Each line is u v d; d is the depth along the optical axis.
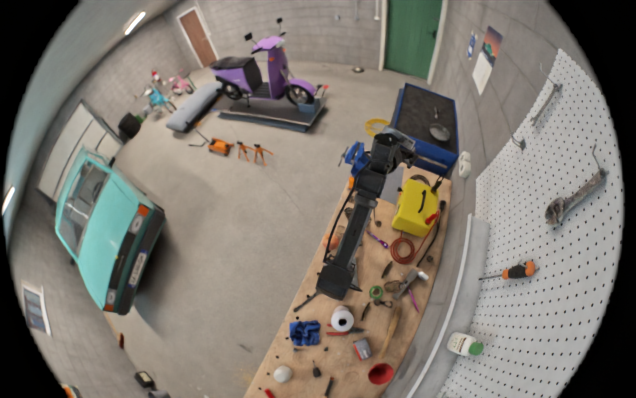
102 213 1.361
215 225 2.080
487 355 0.224
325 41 2.875
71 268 1.561
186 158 2.652
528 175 0.298
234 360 1.432
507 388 0.095
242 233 1.997
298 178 2.187
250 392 0.656
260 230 1.986
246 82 2.134
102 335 1.219
